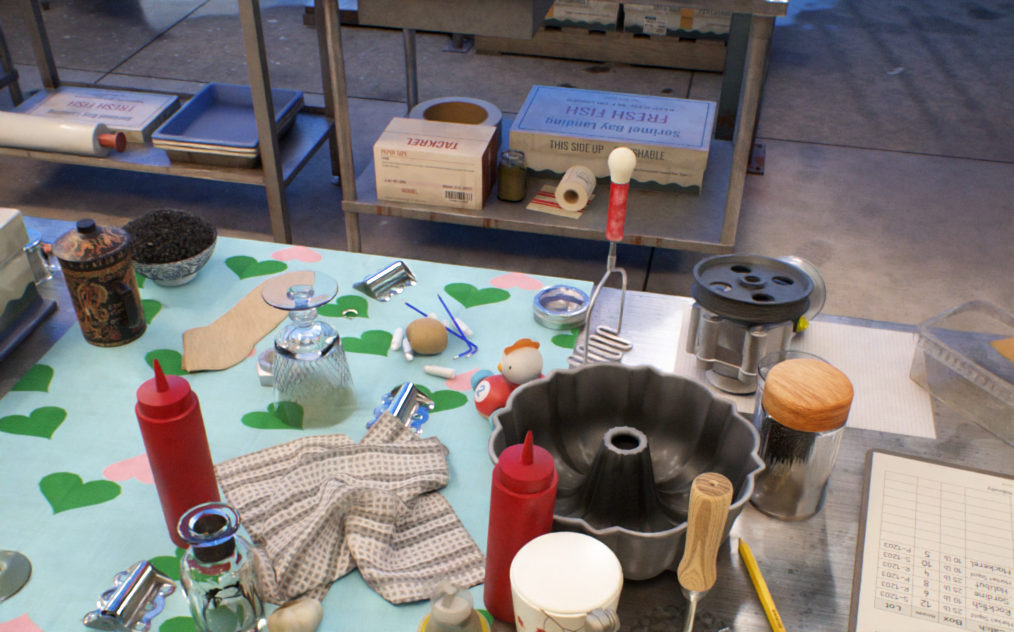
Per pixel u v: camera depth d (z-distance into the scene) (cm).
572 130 299.3
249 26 270.9
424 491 106.9
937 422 119.3
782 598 98.6
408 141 288.2
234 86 333.6
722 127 359.8
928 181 361.6
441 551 101.8
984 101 417.0
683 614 96.7
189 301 135.7
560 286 135.3
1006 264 319.1
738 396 122.4
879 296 303.9
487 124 315.1
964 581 99.9
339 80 272.3
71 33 458.9
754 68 248.6
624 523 102.5
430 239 325.1
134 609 95.4
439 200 292.1
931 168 369.5
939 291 306.5
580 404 111.9
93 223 120.7
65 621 94.8
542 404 109.3
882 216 341.5
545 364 126.4
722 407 106.6
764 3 236.1
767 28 242.3
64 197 342.2
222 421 117.0
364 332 131.0
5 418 116.8
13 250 124.1
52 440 114.1
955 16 496.0
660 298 138.5
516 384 116.8
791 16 492.1
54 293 137.0
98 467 110.8
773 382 99.4
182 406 92.1
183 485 96.3
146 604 96.3
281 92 331.7
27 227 150.2
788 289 116.3
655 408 111.6
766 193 352.7
